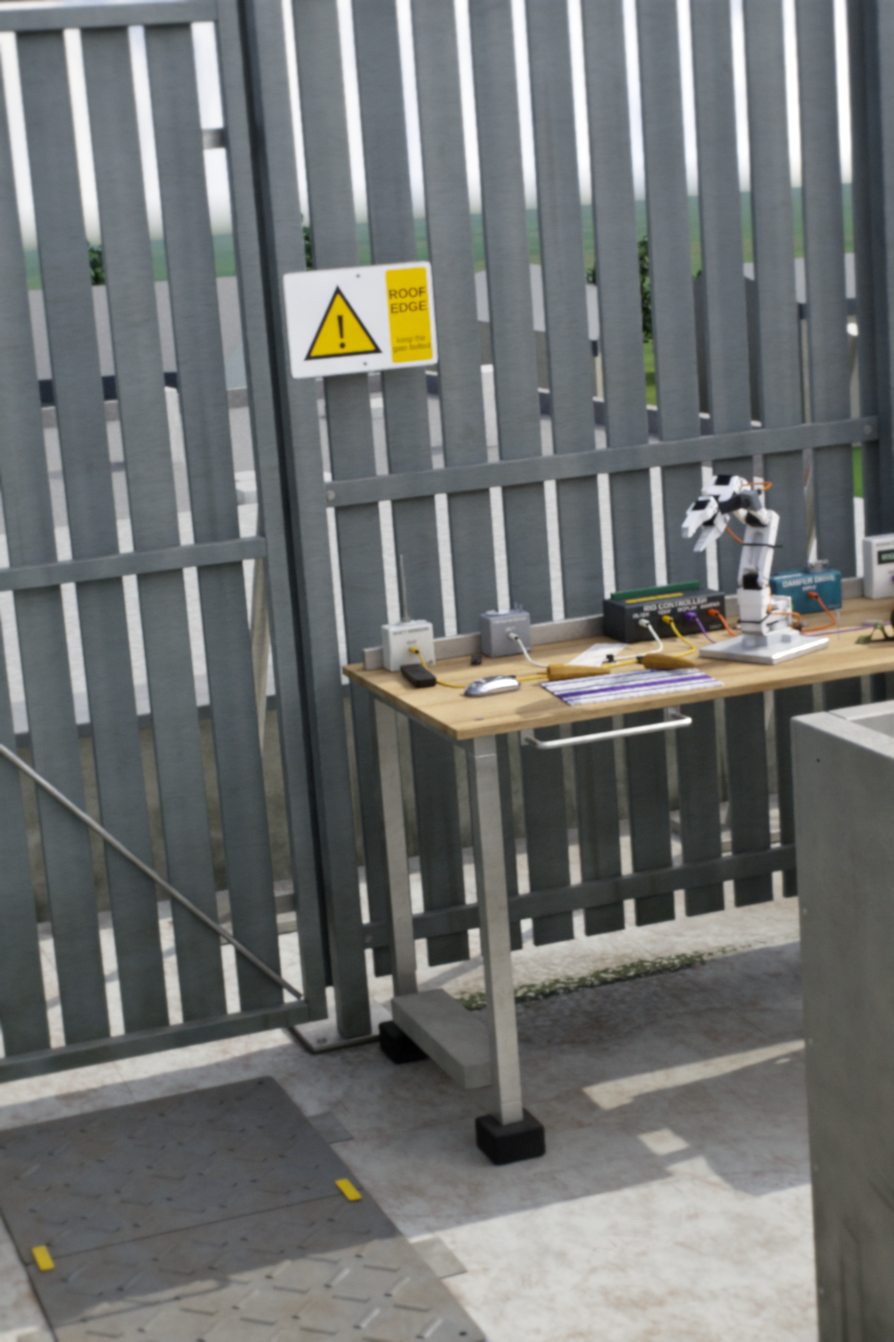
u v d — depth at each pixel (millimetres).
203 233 4407
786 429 4913
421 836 4818
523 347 4708
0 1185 4182
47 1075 4713
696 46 4724
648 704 4059
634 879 4975
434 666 4468
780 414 4936
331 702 4601
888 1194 2771
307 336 4451
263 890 4680
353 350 4488
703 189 4785
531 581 4804
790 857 5100
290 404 4466
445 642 4523
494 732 3967
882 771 2639
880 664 4208
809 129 4844
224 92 4334
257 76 4347
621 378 4795
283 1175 4133
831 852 2783
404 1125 4329
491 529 4753
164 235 4385
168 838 4592
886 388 4930
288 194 4393
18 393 4339
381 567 4685
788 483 4971
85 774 5691
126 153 4331
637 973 5043
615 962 5123
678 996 4886
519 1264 3746
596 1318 3552
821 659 4272
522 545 4783
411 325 4520
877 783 2654
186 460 4477
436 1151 4203
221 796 4615
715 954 5125
